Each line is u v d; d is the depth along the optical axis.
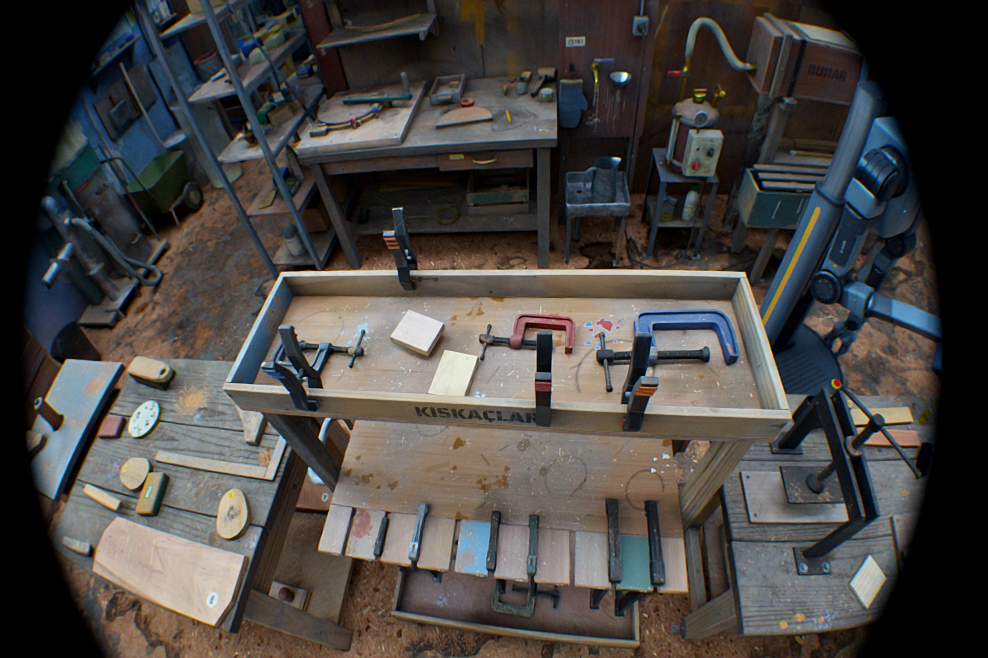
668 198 2.585
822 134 2.425
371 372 0.699
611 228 2.814
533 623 1.431
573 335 0.672
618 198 2.454
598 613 1.421
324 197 2.494
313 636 1.321
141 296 3.147
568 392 0.630
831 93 1.772
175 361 1.426
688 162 2.112
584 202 2.470
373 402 0.614
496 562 0.817
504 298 0.757
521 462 0.929
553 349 0.679
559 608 1.448
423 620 1.431
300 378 0.603
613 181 2.319
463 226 2.661
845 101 1.776
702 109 2.033
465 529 0.862
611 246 2.738
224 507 1.060
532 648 1.535
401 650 1.575
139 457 1.206
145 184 3.547
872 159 0.927
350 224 2.836
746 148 2.310
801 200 1.970
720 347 0.640
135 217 3.571
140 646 1.639
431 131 2.218
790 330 1.724
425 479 0.935
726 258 2.554
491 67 2.514
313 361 0.712
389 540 0.867
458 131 2.178
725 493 1.002
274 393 0.638
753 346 0.601
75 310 3.006
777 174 2.012
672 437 0.574
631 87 2.164
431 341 0.684
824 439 1.033
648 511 0.816
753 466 1.026
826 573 0.846
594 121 2.333
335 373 0.708
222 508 1.059
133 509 1.104
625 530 0.819
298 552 1.653
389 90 2.537
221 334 2.743
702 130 2.038
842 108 2.267
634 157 2.471
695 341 0.652
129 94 3.308
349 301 0.805
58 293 2.827
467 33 2.385
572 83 2.142
